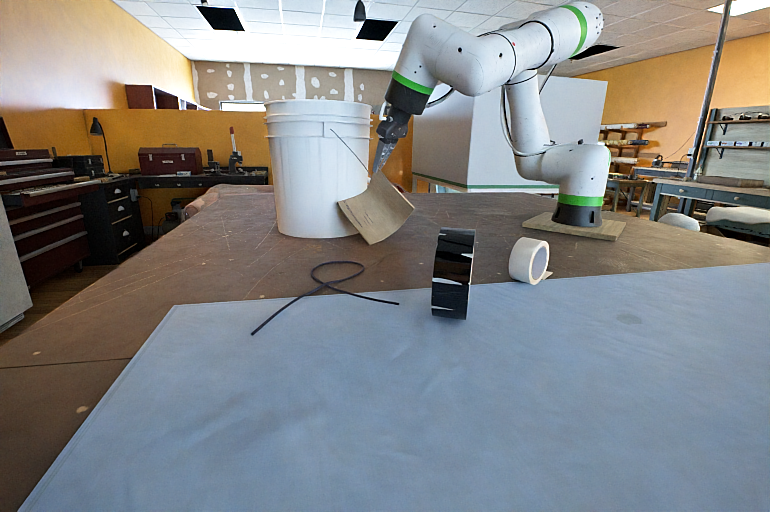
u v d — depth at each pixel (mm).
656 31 5352
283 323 505
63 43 3552
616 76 7714
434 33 700
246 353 430
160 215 4412
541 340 471
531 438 309
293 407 342
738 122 3526
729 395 362
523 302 588
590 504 249
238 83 8372
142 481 260
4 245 2030
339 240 958
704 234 1121
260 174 4114
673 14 4639
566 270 753
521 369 408
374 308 557
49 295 2627
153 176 3785
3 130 2727
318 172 916
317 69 8647
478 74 663
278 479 266
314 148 895
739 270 767
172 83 6791
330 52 7306
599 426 322
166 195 4358
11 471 262
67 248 2847
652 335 486
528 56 736
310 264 762
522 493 258
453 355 434
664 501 249
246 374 390
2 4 2751
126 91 4910
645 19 4889
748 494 252
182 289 618
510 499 253
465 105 2969
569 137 3096
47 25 3305
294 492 256
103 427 309
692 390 371
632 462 283
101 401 341
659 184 3950
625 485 263
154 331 474
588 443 303
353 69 8821
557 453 293
